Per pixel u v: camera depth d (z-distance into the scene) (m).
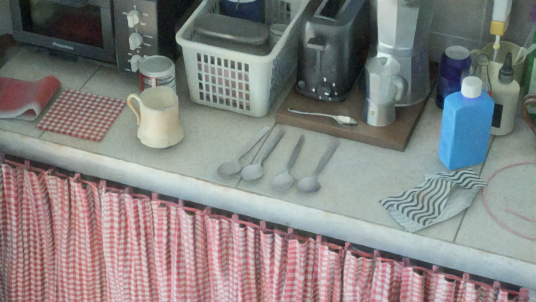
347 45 2.262
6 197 2.323
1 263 2.485
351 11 2.276
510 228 2.092
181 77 2.430
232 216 2.409
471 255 2.061
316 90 2.319
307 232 2.339
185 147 2.255
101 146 2.255
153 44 2.333
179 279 2.276
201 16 2.291
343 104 2.328
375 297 2.132
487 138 2.192
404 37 2.244
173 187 2.217
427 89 2.353
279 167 2.213
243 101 2.311
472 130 2.167
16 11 2.407
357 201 2.143
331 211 2.122
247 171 2.197
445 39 2.422
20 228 2.363
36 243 2.401
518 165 2.226
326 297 2.183
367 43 2.388
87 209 2.264
